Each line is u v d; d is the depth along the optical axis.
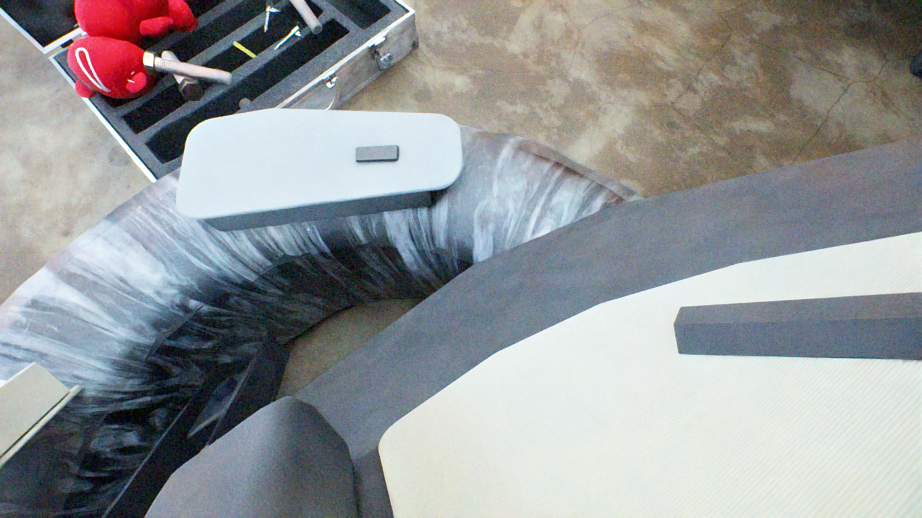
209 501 0.108
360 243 0.319
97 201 0.538
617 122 0.557
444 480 0.122
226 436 0.144
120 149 0.565
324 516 0.108
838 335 0.088
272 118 0.299
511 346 0.165
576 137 0.550
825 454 0.075
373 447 0.172
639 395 0.109
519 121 0.562
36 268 0.507
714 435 0.089
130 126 0.513
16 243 0.520
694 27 0.611
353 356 0.279
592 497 0.092
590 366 0.129
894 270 0.099
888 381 0.079
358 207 0.296
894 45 0.588
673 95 0.569
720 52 0.593
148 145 0.503
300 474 0.114
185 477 0.132
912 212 0.122
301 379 0.452
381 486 0.148
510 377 0.147
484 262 0.297
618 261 0.192
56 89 0.606
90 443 0.276
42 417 0.229
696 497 0.081
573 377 0.129
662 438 0.095
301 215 0.296
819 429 0.079
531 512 0.097
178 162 0.488
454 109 0.572
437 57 0.606
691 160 0.533
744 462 0.081
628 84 0.578
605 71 0.588
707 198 0.197
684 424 0.095
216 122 0.299
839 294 0.102
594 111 0.564
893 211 0.126
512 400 0.136
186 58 0.577
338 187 0.281
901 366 0.080
